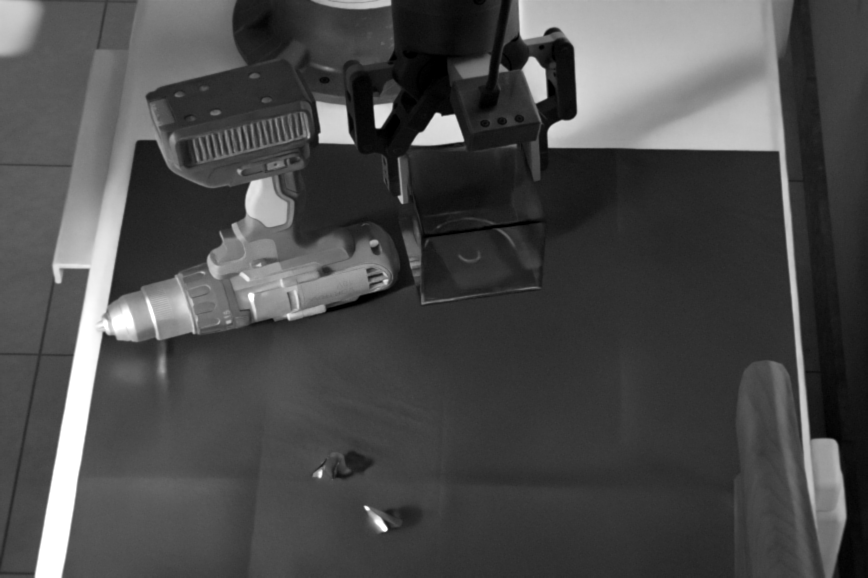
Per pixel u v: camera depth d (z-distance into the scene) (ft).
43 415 9.429
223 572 5.604
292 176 5.812
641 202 6.403
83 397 5.968
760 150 6.535
